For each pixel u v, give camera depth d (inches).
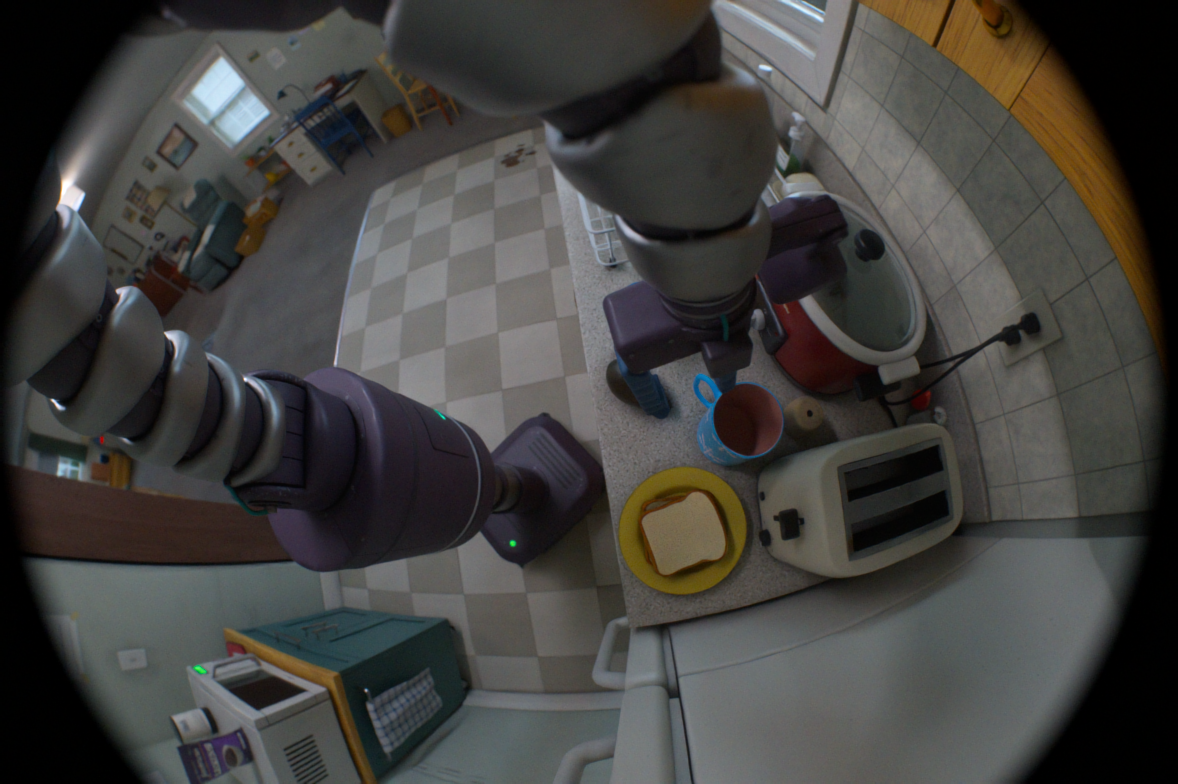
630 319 8.91
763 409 17.39
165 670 14.89
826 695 7.07
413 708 30.32
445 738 32.61
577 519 48.65
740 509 18.11
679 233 5.08
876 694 5.84
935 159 10.98
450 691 41.72
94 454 75.75
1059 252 5.04
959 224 11.24
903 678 5.78
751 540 18.11
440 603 53.83
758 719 7.30
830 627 11.51
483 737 33.74
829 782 3.56
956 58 2.51
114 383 3.23
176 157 65.85
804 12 15.15
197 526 33.09
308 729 17.11
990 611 5.61
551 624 50.18
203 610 26.16
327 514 14.02
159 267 103.46
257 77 61.15
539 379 62.41
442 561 56.03
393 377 68.58
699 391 19.81
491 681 48.29
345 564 13.35
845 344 13.18
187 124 57.14
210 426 7.38
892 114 12.48
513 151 83.92
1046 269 6.12
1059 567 4.09
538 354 63.83
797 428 17.58
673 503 18.36
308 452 12.24
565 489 48.32
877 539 11.29
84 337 2.26
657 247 5.45
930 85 8.31
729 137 3.10
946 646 5.79
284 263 94.21
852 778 3.31
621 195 4.05
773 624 14.17
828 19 12.02
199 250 90.23
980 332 11.82
